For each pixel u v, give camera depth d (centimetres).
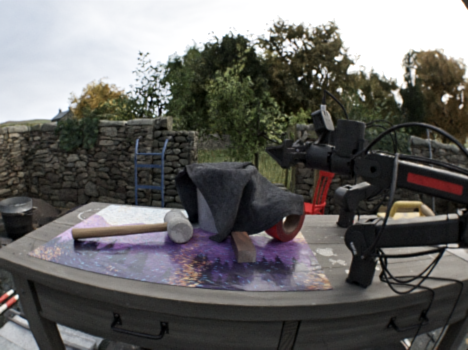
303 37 2527.3
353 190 83.5
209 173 76.8
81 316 53.9
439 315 45.7
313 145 56.3
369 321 47.4
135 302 47.2
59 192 398.0
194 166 79.8
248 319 45.6
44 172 400.5
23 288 54.5
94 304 52.7
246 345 50.7
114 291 47.3
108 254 62.2
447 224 33.8
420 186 38.2
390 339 48.3
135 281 51.4
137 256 62.8
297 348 49.9
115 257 61.0
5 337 95.1
